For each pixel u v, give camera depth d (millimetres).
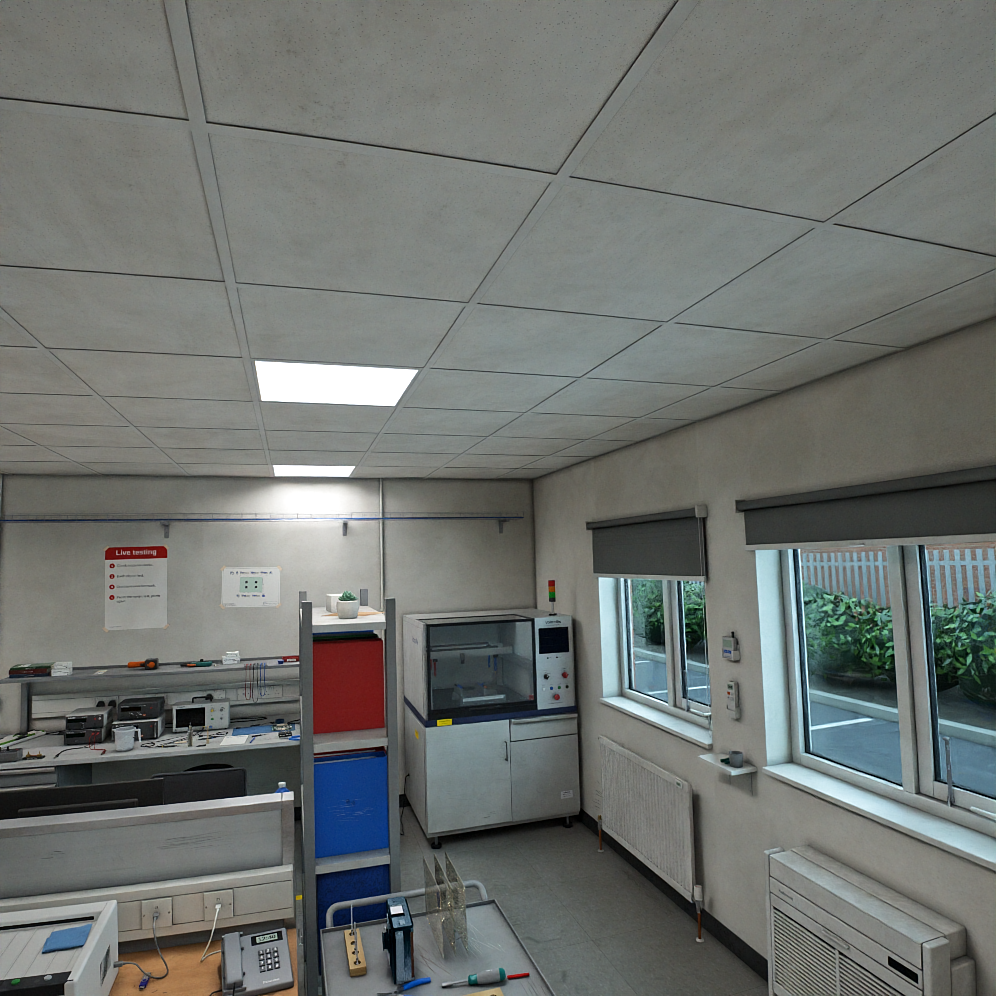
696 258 1474
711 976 2828
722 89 922
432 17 785
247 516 4914
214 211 1209
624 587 4412
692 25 804
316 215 1244
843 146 1057
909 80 899
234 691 4708
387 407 2835
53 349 1932
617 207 1247
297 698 4833
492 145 1047
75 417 2832
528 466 4826
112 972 1737
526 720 4471
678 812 3316
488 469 4925
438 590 5291
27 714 4298
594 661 4466
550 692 4572
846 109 964
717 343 2087
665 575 3579
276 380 2374
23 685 4301
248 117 956
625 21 798
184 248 1353
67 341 1877
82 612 4508
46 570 4468
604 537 4302
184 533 4768
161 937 1954
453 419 3131
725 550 3119
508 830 4530
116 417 2861
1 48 789
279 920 2061
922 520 2097
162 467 4359
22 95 876
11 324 1717
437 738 4303
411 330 1899
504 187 1170
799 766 2787
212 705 4384
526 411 3003
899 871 2162
